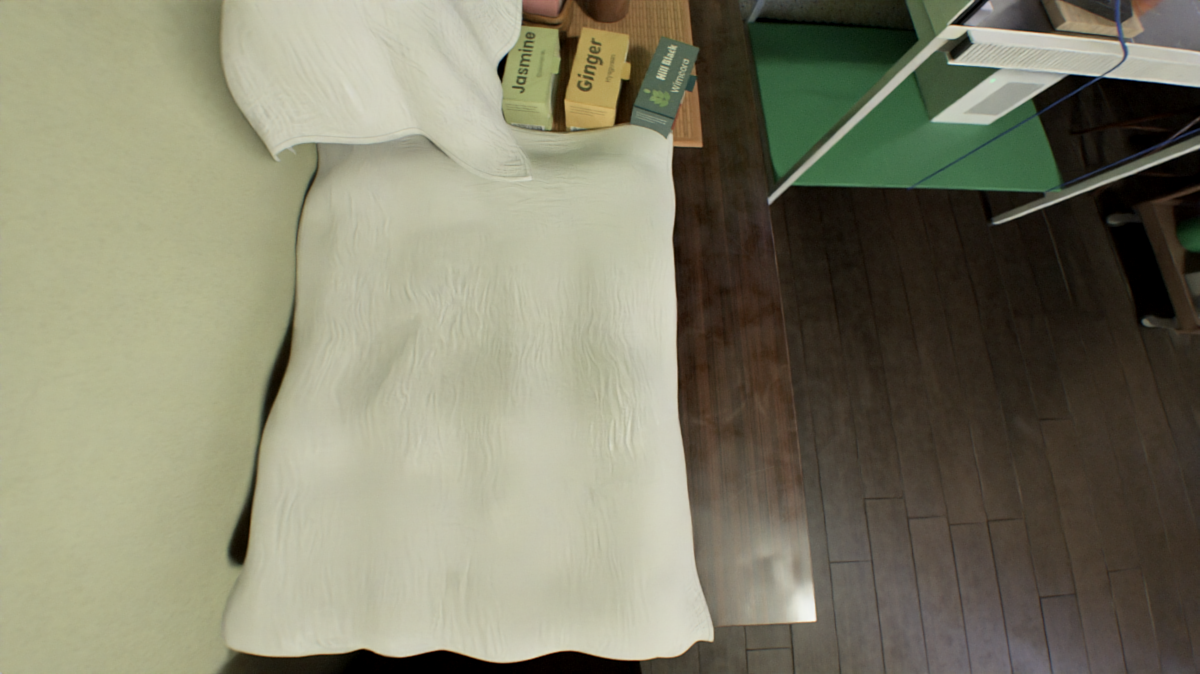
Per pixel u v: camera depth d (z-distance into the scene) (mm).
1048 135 1395
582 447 309
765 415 411
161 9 260
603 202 381
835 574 1003
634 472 300
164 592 266
